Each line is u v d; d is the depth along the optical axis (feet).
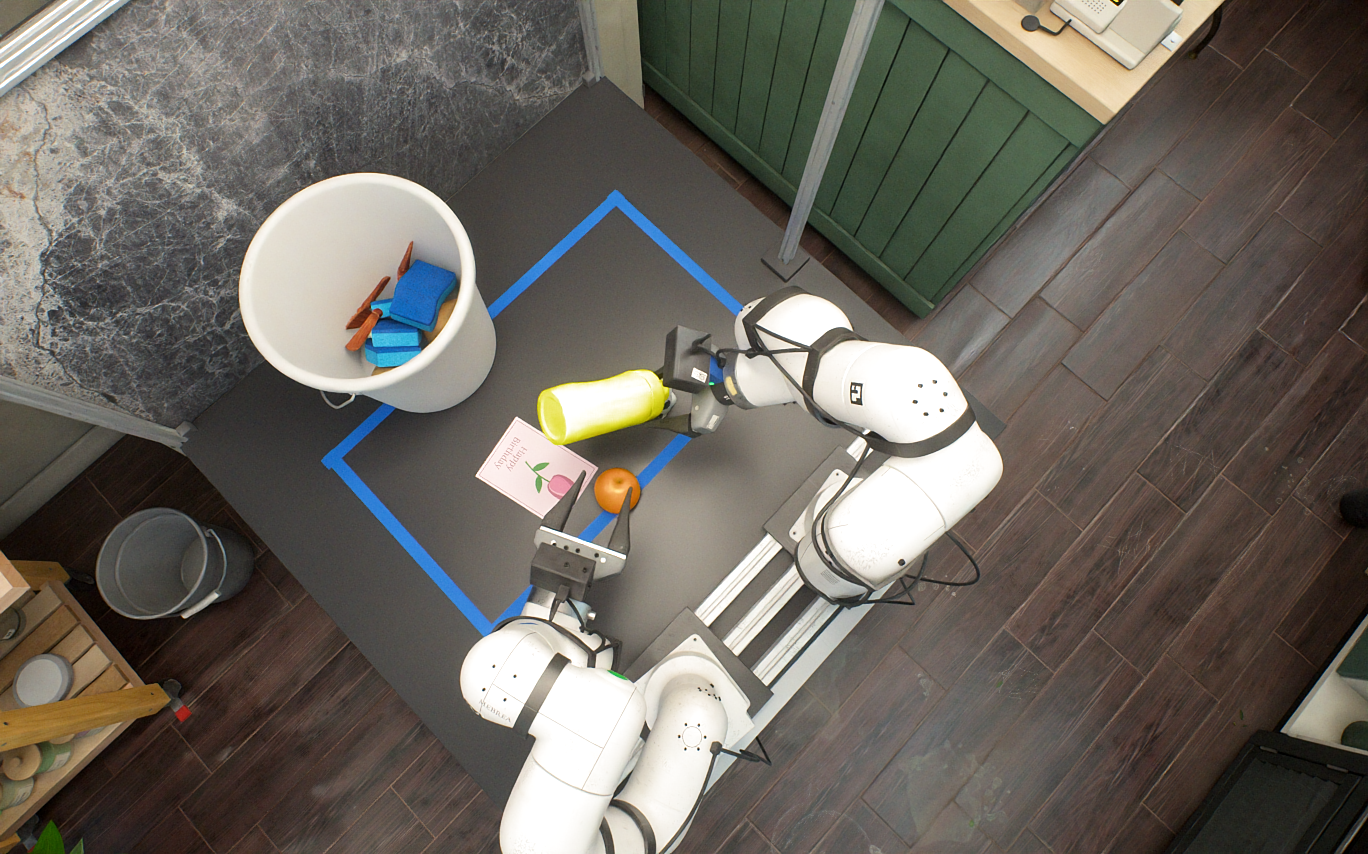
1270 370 6.194
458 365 3.256
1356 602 5.771
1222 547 5.872
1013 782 5.500
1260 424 6.101
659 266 3.883
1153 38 3.248
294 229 3.051
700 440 3.675
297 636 5.771
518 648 1.928
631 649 3.456
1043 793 5.482
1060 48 3.410
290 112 2.837
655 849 2.229
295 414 3.719
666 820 2.330
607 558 2.804
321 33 2.694
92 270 2.689
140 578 5.459
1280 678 5.650
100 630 5.421
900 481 1.928
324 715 5.640
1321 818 4.526
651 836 2.233
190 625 5.795
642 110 4.091
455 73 3.345
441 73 3.281
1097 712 5.604
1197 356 6.226
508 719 1.880
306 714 5.643
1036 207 6.551
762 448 3.664
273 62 2.634
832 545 1.959
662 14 5.580
